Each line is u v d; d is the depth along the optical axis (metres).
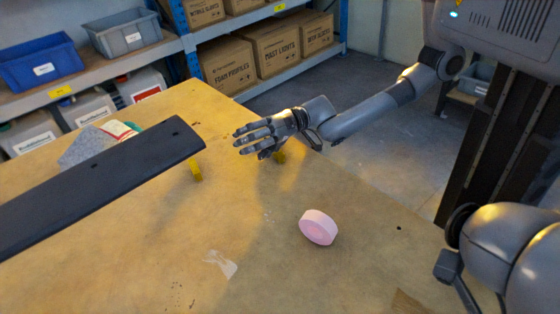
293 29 2.685
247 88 2.644
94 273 0.590
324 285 0.527
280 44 2.667
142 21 1.906
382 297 0.501
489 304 0.475
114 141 0.808
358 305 0.496
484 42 0.534
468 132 0.862
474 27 0.541
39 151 0.922
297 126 0.769
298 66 2.862
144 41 1.965
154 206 0.705
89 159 0.402
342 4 2.909
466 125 2.202
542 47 0.451
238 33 2.658
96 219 0.694
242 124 0.913
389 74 2.864
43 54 1.650
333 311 0.493
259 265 0.568
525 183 0.750
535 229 0.203
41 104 1.675
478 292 0.490
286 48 2.731
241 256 0.586
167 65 2.563
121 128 0.871
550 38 0.437
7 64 1.560
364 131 2.275
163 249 0.616
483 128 0.812
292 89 2.845
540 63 0.462
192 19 2.066
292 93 2.791
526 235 0.202
